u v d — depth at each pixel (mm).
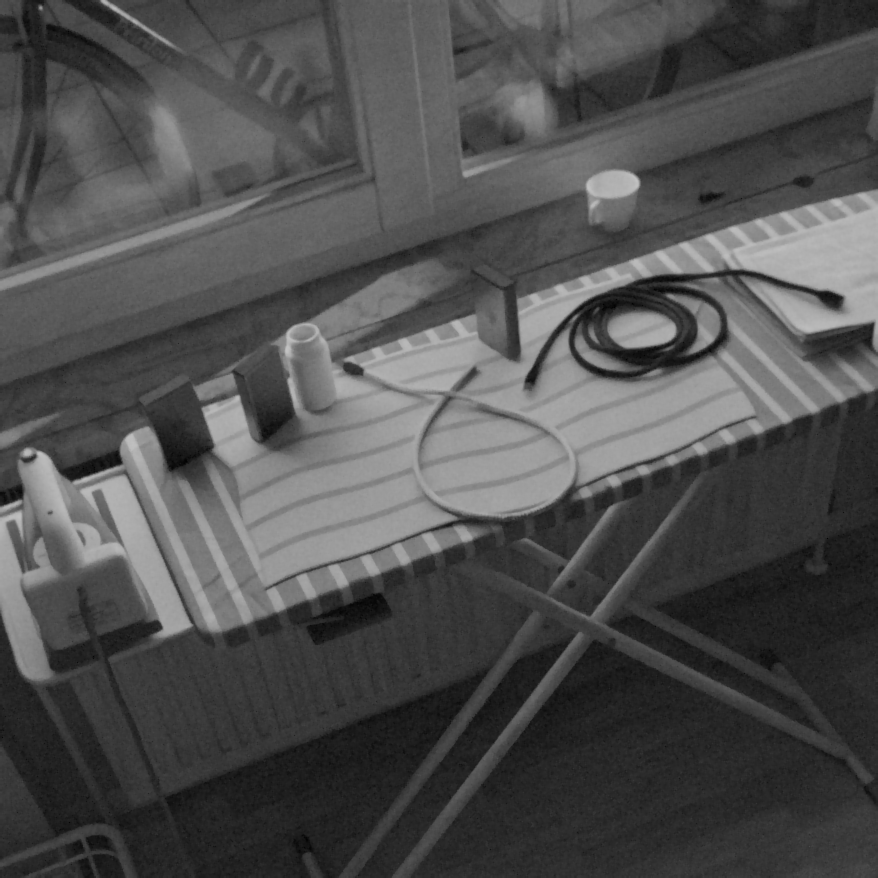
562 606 1651
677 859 2147
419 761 2319
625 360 1506
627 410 1458
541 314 1577
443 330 1579
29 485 1283
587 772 2268
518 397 1491
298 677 2090
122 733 2038
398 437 1472
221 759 2159
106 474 1510
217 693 2044
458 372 1528
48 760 2171
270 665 2053
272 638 2004
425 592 2072
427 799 2270
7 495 1733
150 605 1338
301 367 1466
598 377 1497
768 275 1530
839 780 2204
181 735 2086
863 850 2121
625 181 1700
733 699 1943
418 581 2049
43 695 1965
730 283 1565
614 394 1477
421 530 1379
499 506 1388
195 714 2068
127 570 1269
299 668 2074
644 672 2384
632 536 2165
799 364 1475
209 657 1984
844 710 2288
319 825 2261
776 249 1573
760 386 1460
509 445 1444
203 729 2092
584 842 2185
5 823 2049
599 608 1739
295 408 1521
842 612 2419
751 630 2416
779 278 1540
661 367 1496
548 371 1512
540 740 2319
